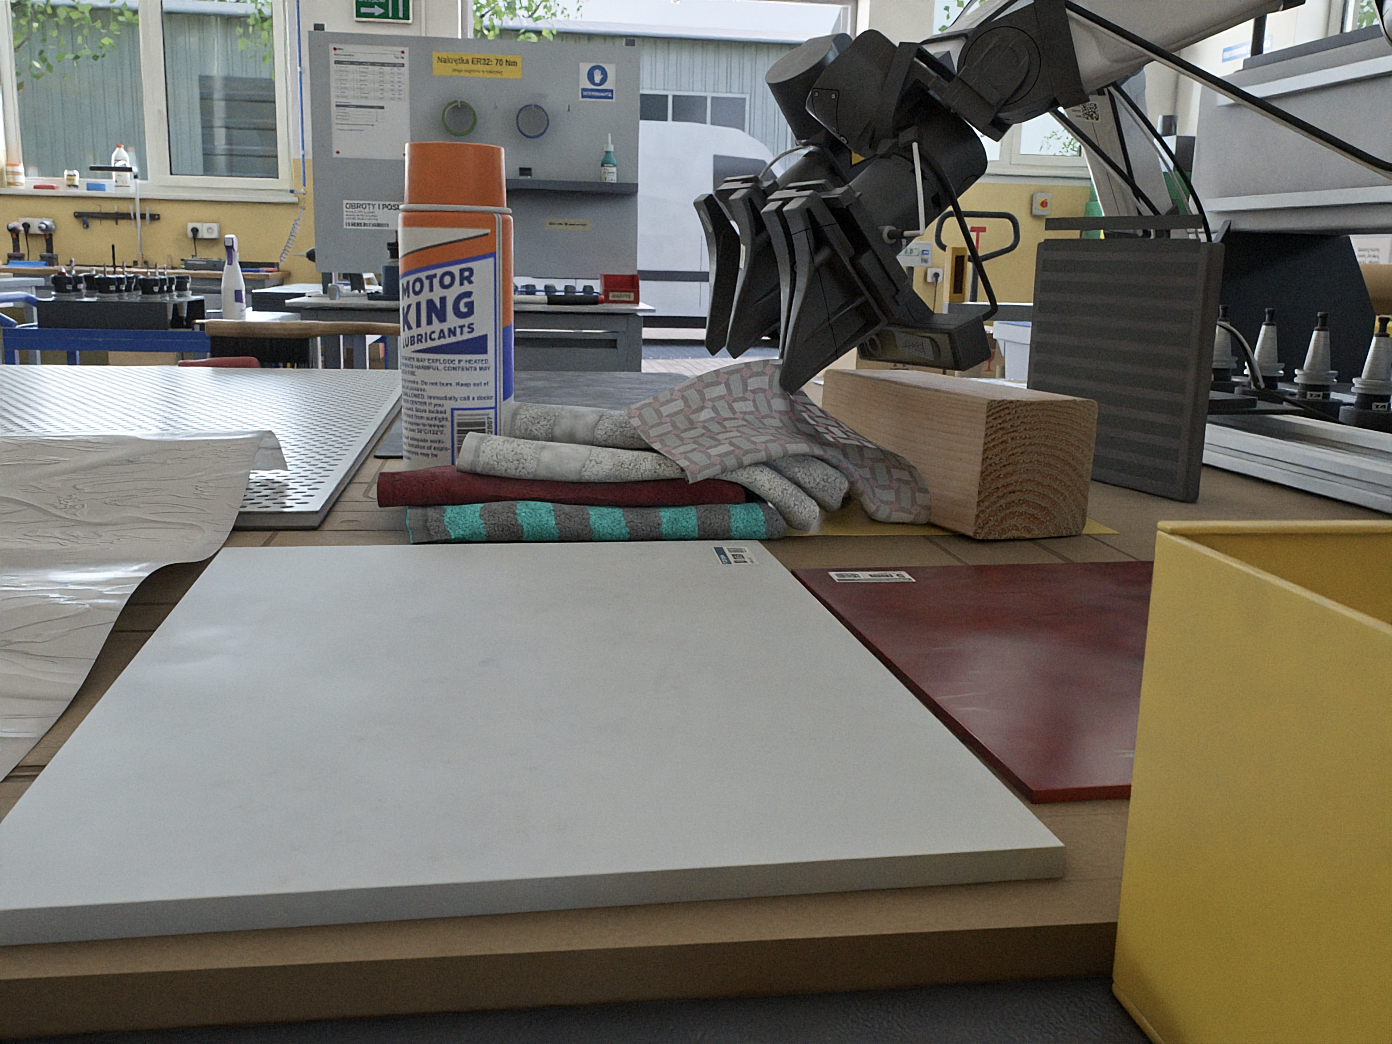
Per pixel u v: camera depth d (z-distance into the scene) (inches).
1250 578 10.67
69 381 60.64
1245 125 83.63
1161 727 12.14
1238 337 53.02
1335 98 74.49
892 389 34.59
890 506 33.22
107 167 264.56
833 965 13.20
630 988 12.92
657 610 23.53
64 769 15.80
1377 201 69.75
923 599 25.53
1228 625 11.00
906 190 32.68
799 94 37.70
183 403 53.76
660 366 473.03
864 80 33.42
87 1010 12.17
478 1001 12.72
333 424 48.38
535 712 18.17
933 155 32.94
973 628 23.60
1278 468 40.92
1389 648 8.98
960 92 32.04
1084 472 32.36
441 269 35.54
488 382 36.59
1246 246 85.06
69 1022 12.16
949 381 35.59
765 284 38.52
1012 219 199.09
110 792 15.17
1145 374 38.86
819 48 37.96
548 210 142.48
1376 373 60.53
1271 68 80.75
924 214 33.09
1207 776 11.34
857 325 33.57
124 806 14.81
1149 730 12.37
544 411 32.78
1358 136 72.48
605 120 141.38
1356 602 12.57
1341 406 65.18
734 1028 12.45
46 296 262.67
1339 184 74.16
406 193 36.09
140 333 121.38
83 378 62.08
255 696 18.52
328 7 282.57
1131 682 20.77
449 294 35.68
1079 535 32.91
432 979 12.60
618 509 30.90
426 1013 12.66
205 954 12.49
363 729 17.36
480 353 36.27
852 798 15.55
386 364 199.43
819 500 31.77
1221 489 40.33
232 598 23.59
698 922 13.33
